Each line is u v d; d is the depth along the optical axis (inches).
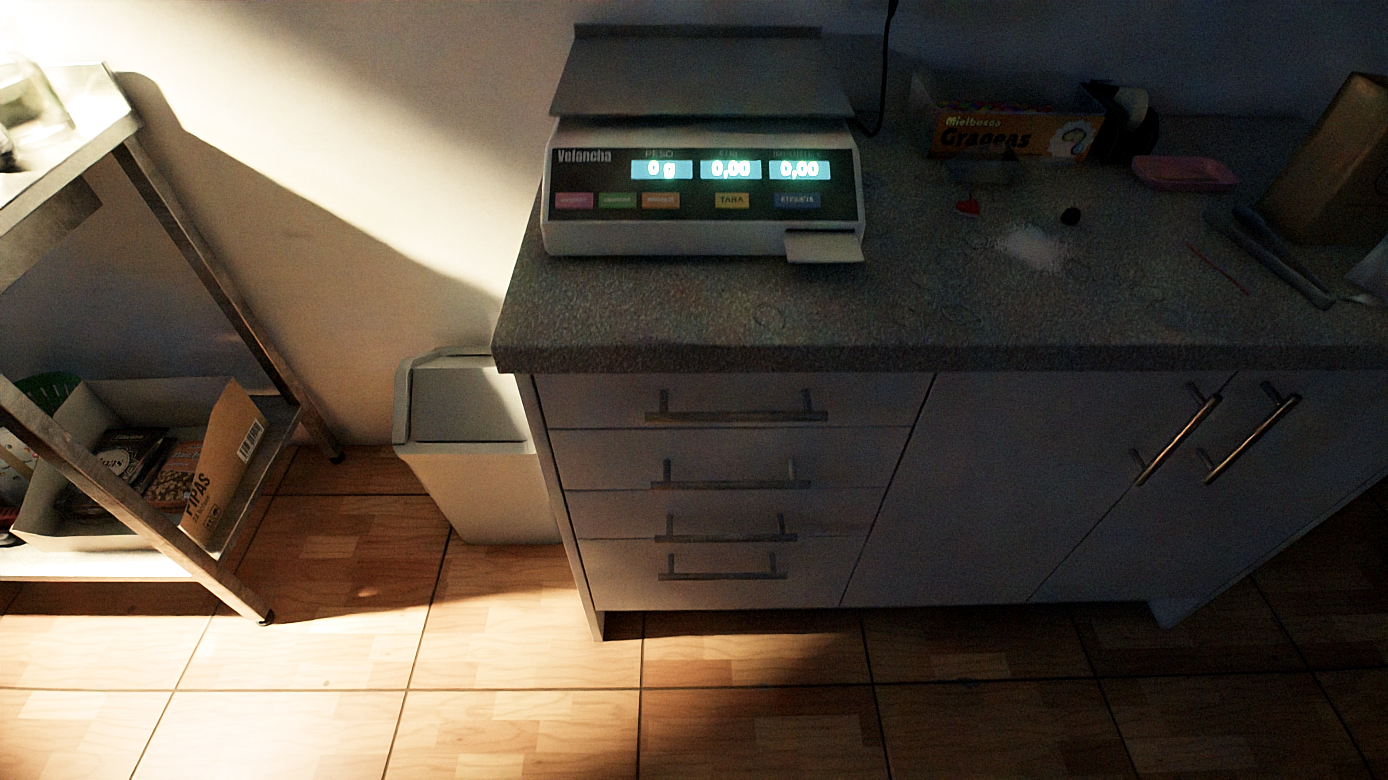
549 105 38.07
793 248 25.84
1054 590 44.28
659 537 34.45
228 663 47.79
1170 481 34.22
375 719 45.30
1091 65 36.78
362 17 34.23
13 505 46.97
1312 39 35.75
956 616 51.17
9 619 49.69
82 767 42.70
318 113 38.06
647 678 47.62
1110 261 27.96
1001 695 46.96
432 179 41.49
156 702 45.76
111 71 35.31
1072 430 30.64
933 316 25.17
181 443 49.32
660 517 35.79
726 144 27.15
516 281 26.37
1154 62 36.69
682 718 45.72
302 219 43.46
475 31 34.91
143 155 38.17
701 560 39.68
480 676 47.51
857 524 36.81
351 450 61.96
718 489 30.73
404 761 43.48
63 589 51.57
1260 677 47.89
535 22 34.64
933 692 47.09
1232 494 35.37
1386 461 33.28
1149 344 24.26
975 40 35.70
